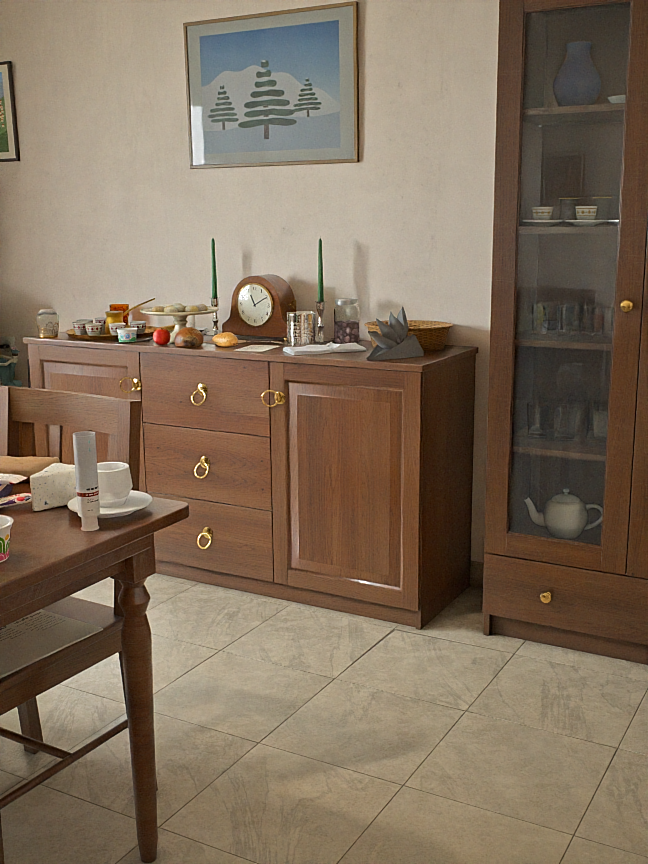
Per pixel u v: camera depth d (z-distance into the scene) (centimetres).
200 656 297.1
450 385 315.9
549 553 291.9
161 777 233.0
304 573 329.9
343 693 273.2
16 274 432.0
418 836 209.9
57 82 399.7
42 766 238.3
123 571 186.4
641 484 274.4
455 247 330.9
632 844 206.6
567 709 263.1
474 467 343.4
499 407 290.4
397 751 243.4
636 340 267.3
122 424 207.1
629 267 264.5
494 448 293.8
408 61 326.0
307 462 320.6
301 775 233.3
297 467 322.9
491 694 271.8
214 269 368.7
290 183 356.7
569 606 292.1
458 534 336.0
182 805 221.8
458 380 321.6
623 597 283.4
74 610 215.7
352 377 306.0
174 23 367.2
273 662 292.7
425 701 268.3
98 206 402.1
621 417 273.5
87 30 387.3
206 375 333.4
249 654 298.3
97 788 228.7
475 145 320.6
